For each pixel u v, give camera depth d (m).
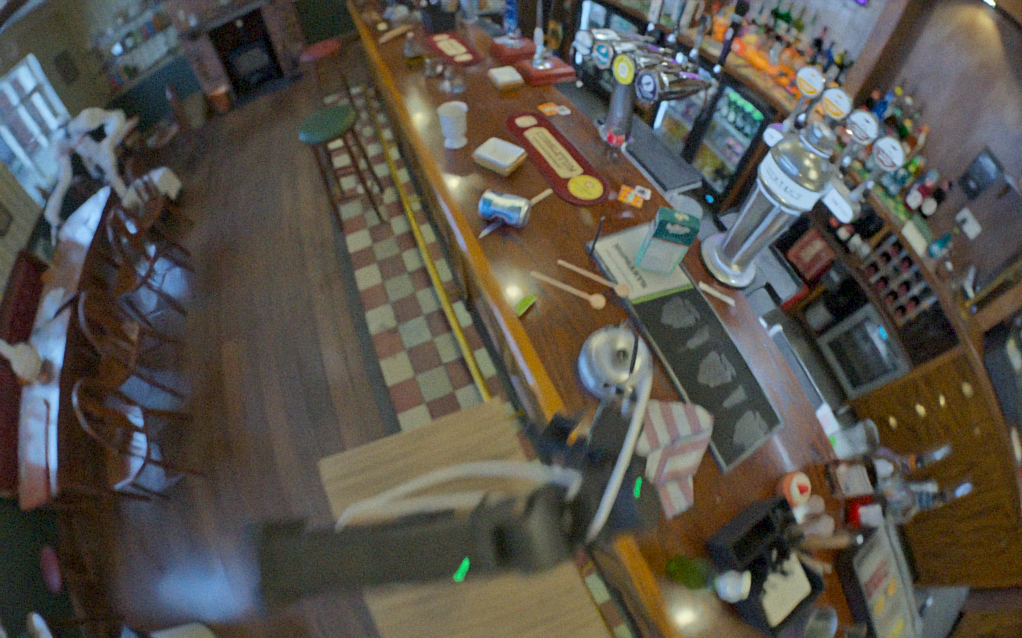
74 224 1.348
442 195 0.942
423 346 1.842
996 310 0.738
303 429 1.607
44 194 1.319
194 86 2.976
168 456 1.435
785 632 0.409
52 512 0.877
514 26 1.211
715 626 0.484
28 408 0.716
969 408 0.835
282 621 1.136
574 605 0.527
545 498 0.273
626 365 0.666
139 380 1.618
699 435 0.658
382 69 1.320
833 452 0.640
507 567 0.237
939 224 1.116
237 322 1.857
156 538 1.191
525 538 0.250
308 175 2.444
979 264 0.912
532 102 1.176
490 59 1.352
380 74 1.312
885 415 1.386
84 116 1.067
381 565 0.229
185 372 1.682
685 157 2.340
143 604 0.954
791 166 0.531
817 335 1.844
